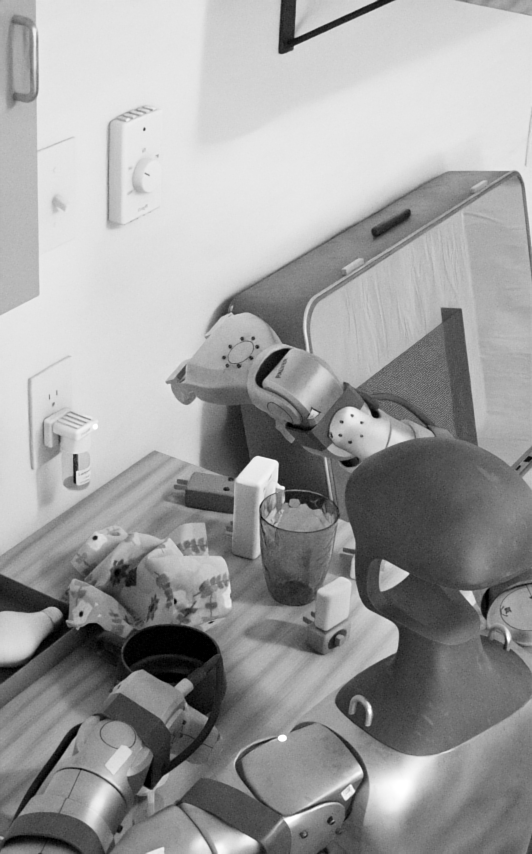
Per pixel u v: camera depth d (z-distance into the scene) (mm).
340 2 1952
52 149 1529
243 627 1582
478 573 993
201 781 1041
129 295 1742
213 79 1752
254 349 1316
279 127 1916
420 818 1065
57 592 1620
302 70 1922
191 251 1828
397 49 2133
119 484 1817
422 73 2226
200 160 1783
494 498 1002
